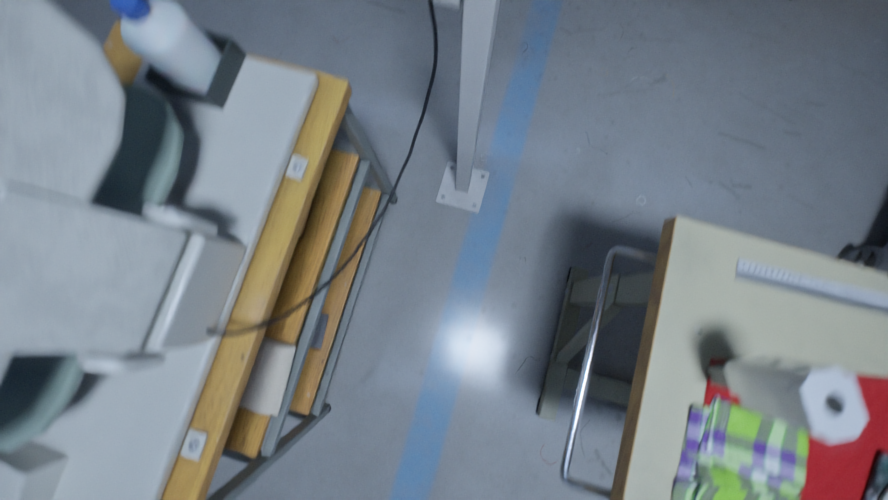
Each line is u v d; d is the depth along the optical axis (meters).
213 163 0.619
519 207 1.428
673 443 0.562
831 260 0.614
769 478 0.540
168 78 0.589
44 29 0.340
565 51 1.546
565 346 1.226
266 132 0.629
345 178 0.954
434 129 1.478
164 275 0.453
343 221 0.954
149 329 0.465
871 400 0.574
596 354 1.338
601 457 1.279
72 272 0.379
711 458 0.548
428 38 1.548
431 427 1.290
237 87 0.643
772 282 0.603
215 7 1.563
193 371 0.562
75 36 0.359
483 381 1.318
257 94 0.641
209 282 0.523
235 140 0.626
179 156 0.531
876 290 0.606
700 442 0.556
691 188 1.450
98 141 0.387
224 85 0.621
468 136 0.937
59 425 0.546
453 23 1.562
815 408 0.394
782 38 1.570
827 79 1.540
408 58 1.531
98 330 0.406
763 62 1.550
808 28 1.581
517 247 1.401
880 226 1.434
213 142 0.625
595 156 1.468
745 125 1.499
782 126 1.501
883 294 0.602
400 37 1.548
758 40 1.567
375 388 1.309
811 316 0.597
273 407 0.842
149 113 0.530
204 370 0.568
